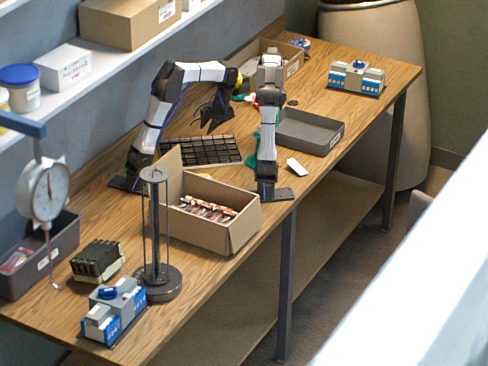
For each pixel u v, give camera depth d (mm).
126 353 3095
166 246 3516
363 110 4297
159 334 3168
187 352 4038
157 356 4014
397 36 4860
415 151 5103
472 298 1234
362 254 4944
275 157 3675
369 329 1085
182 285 3342
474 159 1357
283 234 3984
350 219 4782
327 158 3993
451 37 5160
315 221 4758
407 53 4912
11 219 3425
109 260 3327
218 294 4322
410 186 5190
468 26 5086
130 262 3440
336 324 4541
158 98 3640
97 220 3617
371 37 4833
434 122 5459
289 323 4255
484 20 5030
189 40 4132
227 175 3873
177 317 3233
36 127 2194
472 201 1280
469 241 1214
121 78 3783
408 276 1158
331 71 4423
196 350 4050
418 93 5022
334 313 4599
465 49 5158
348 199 4909
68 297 3286
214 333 4131
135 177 3721
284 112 4194
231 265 3449
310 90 4413
